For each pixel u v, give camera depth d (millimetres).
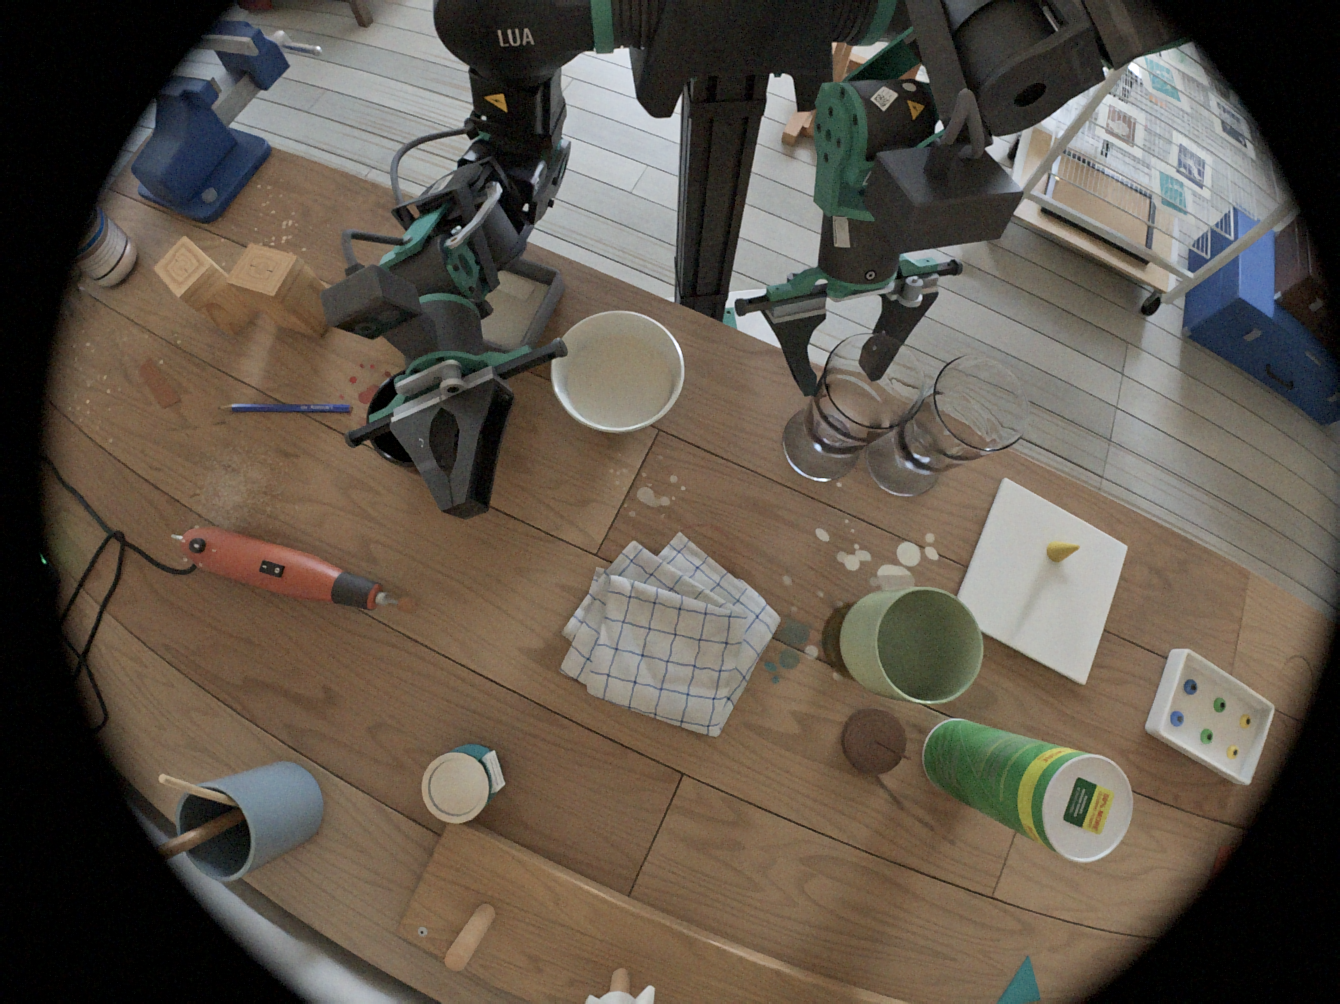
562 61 381
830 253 376
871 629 379
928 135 310
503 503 524
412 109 1754
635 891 444
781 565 523
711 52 369
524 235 507
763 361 577
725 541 526
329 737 461
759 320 1071
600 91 1806
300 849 433
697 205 568
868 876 456
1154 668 514
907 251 289
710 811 465
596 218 1667
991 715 496
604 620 486
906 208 272
